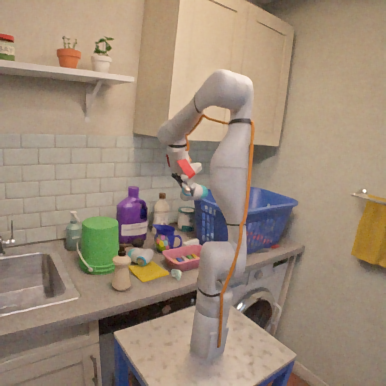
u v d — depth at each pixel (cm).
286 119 171.3
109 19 122.5
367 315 138.5
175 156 99.7
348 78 136.9
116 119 140.2
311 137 158.9
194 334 73.9
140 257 119.8
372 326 136.4
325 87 148.0
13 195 119.8
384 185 128.5
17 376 84.0
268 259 144.8
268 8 170.6
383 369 132.3
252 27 132.4
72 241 128.5
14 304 110.7
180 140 98.8
